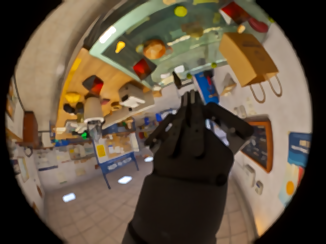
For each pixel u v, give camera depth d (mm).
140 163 6575
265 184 381
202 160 61
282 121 253
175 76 513
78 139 4249
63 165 2808
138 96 630
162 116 5751
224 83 1270
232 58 278
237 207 799
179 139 84
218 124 87
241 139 53
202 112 95
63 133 1109
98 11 309
